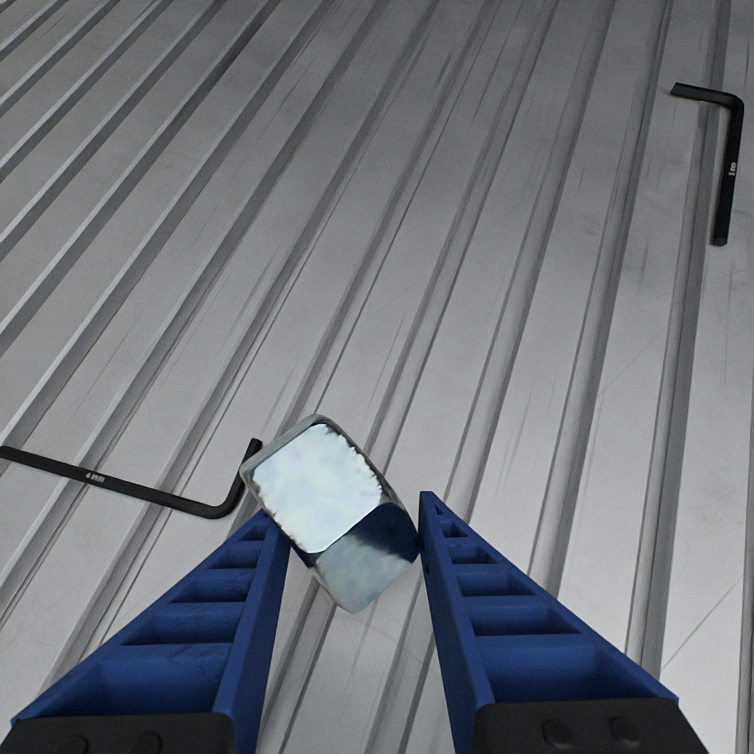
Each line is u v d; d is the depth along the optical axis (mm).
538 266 230
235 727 85
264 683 112
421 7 322
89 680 91
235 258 235
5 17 328
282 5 326
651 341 210
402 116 276
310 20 324
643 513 179
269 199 251
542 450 190
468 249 234
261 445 194
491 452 190
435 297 237
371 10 326
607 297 231
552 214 244
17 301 227
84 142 273
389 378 205
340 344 227
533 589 113
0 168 268
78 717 81
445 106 297
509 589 120
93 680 91
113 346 215
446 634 111
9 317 224
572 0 321
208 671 94
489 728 81
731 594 167
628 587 169
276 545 130
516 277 241
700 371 203
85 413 201
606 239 250
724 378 202
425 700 156
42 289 235
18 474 191
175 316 224
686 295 232
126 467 191
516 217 242
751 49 295
